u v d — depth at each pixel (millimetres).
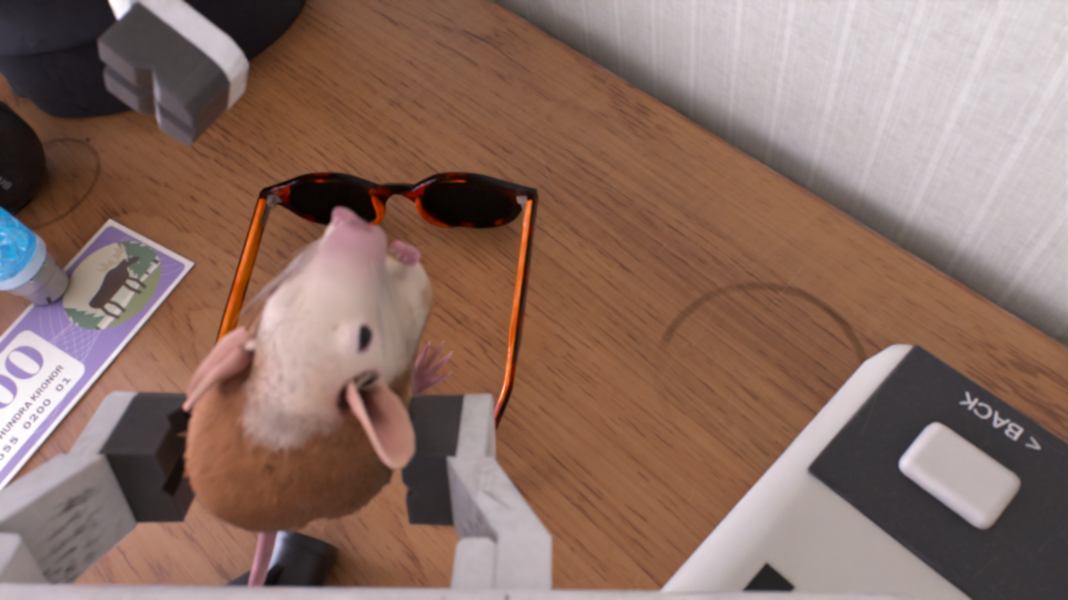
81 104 467
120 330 401
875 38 323
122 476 137
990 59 291
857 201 402
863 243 366
